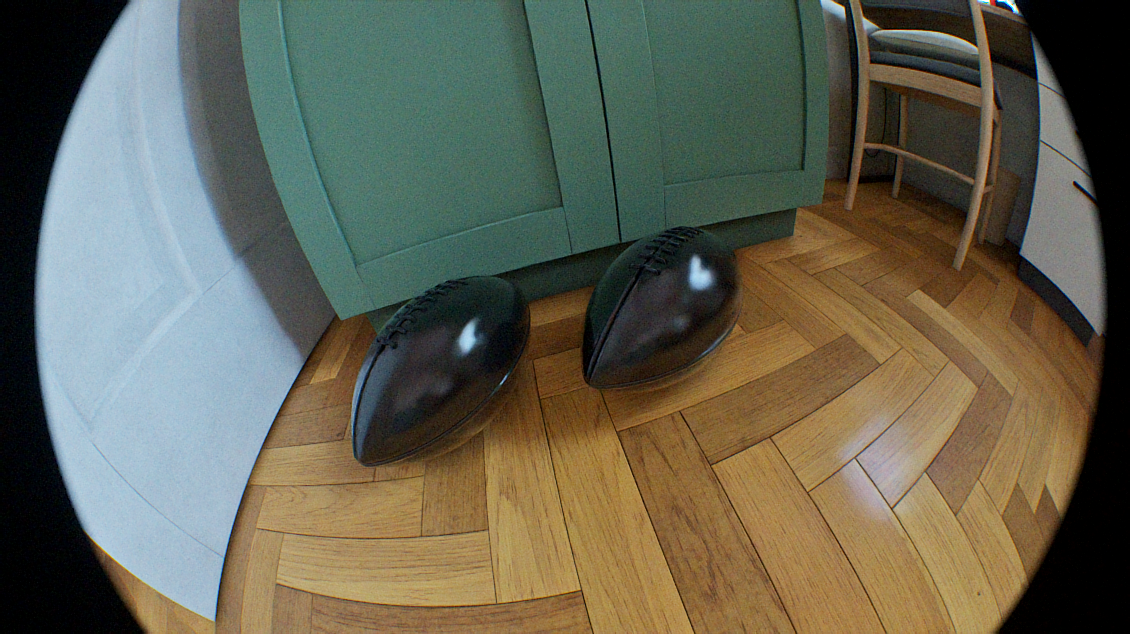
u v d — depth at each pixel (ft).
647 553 0.653
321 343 1.768
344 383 1.394
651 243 0.980
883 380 0.844
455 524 0.784
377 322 1.584
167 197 0.570
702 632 0.443
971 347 0.723
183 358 0.662
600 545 0.695
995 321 0.722
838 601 0.366
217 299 0.930
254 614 0.351
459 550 0.712
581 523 0.757
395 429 0.721
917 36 0.803
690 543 0.649
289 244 1.575
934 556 0.279
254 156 1.206
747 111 1.213
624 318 0.844
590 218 1.347
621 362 0.829
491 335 0.923
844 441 0.733
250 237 1.231
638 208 1.366
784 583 0.477
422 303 0.949
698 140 1.263
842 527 0.527
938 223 1.756
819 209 2.236
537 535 0.741
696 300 0.842
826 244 1.732
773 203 1.493
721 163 1.343
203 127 0.730
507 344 0.967
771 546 0.573
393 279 1.288
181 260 0.700
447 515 0.810
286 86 0.719
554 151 1.161
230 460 0.781
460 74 0.940
